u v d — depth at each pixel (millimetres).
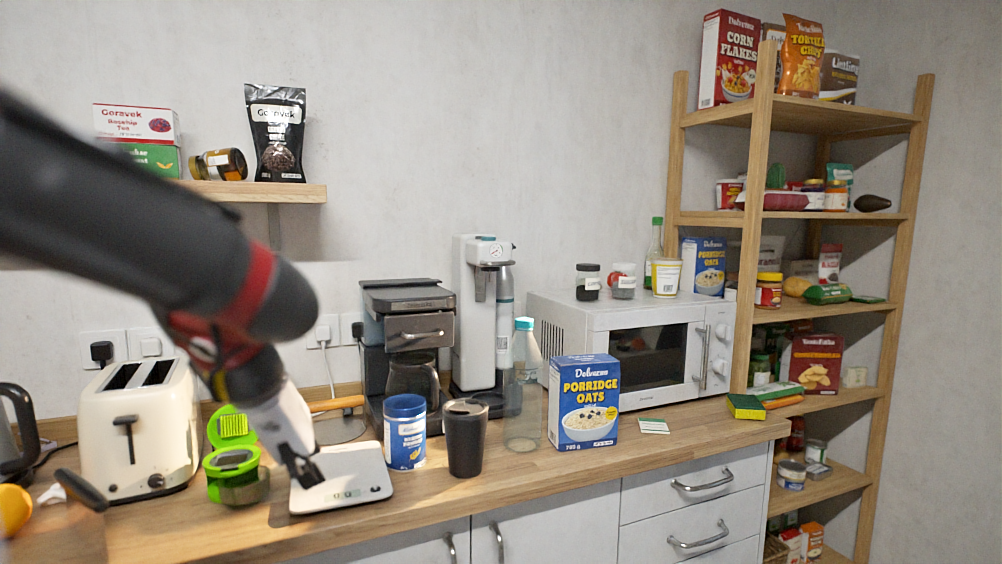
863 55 1798
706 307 1290
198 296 383
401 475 949
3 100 262
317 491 860
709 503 1202
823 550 1916
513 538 985
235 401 598
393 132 1288
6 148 267
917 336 1688
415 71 1288
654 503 1127
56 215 293
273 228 1202
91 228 309
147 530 779
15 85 985
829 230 1942
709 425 1188
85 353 1085
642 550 1134
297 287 477
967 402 1572
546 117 1456
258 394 600
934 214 1626
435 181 1351
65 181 292
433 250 1377
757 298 1546
